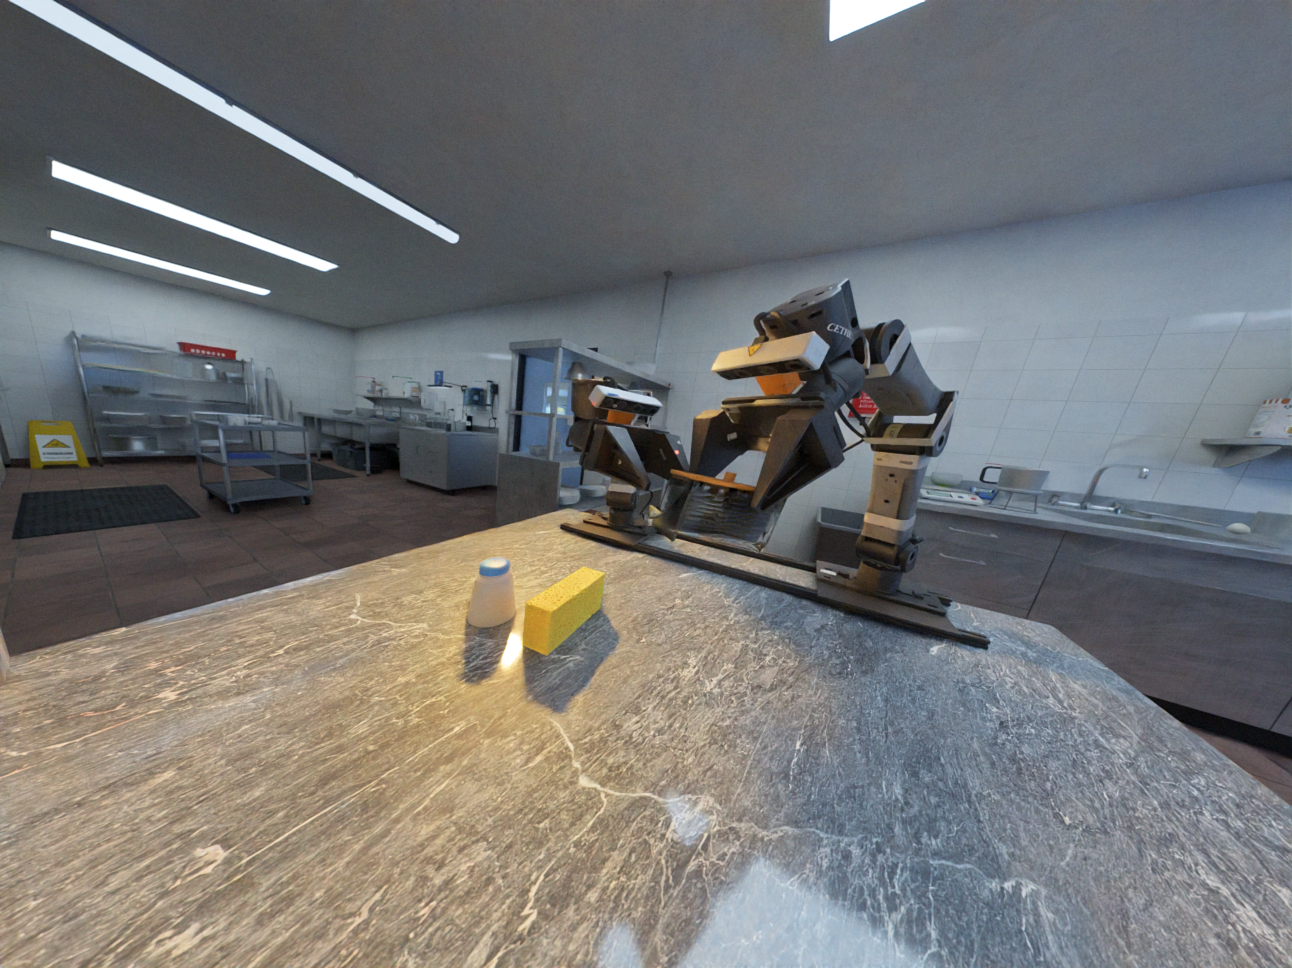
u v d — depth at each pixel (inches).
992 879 8.36
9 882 6.89
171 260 117.50
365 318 173.41
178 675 12.22
